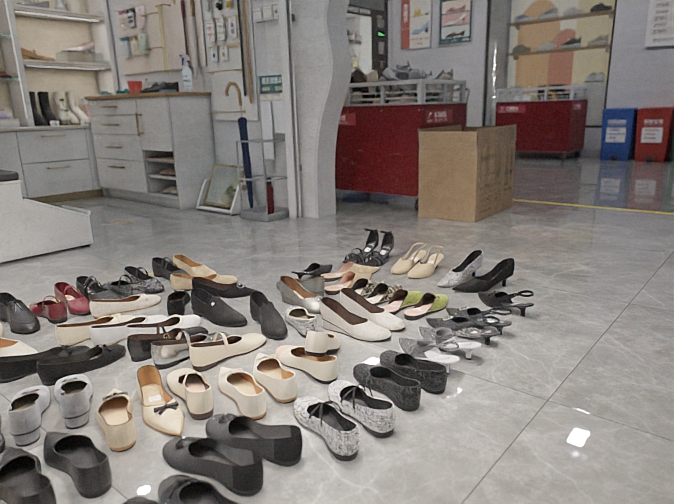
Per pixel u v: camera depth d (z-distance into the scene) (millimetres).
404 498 972
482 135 3111
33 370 1478
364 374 1359
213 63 3764
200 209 3863
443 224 3170
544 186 4478
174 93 3645
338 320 1674
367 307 1800
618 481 1005
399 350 1554
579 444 1113
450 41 7561
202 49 3803
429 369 1379
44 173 4177
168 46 4049
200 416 1229
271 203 3423
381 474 1036
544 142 6387
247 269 2382
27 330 1740
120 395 1271
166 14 3981
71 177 4336
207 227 3262
